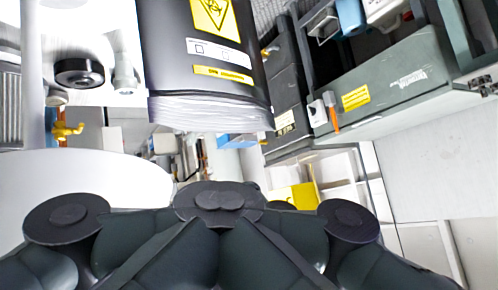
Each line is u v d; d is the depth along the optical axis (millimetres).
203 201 74
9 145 427
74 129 771
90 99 693
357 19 1650
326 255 73
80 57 528
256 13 2030
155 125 3849
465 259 1734
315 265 73
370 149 2243
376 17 1548
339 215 77
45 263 58
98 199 71
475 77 1124
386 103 1434
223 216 71
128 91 548
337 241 72
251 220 71
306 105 1961
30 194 226
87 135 1064
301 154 1966
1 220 219
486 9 1513
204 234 66
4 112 435
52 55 508
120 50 531
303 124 1936
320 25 1971
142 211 69
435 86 1254
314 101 1751
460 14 1168
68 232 62
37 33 274
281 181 3097
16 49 475
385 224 2159
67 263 61
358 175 2323
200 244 64
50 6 381
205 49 284
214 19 305
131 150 4797
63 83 560
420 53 1297
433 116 1652
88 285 67
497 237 1607
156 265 57
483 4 1523
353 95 1582
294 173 2932
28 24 270
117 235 64
